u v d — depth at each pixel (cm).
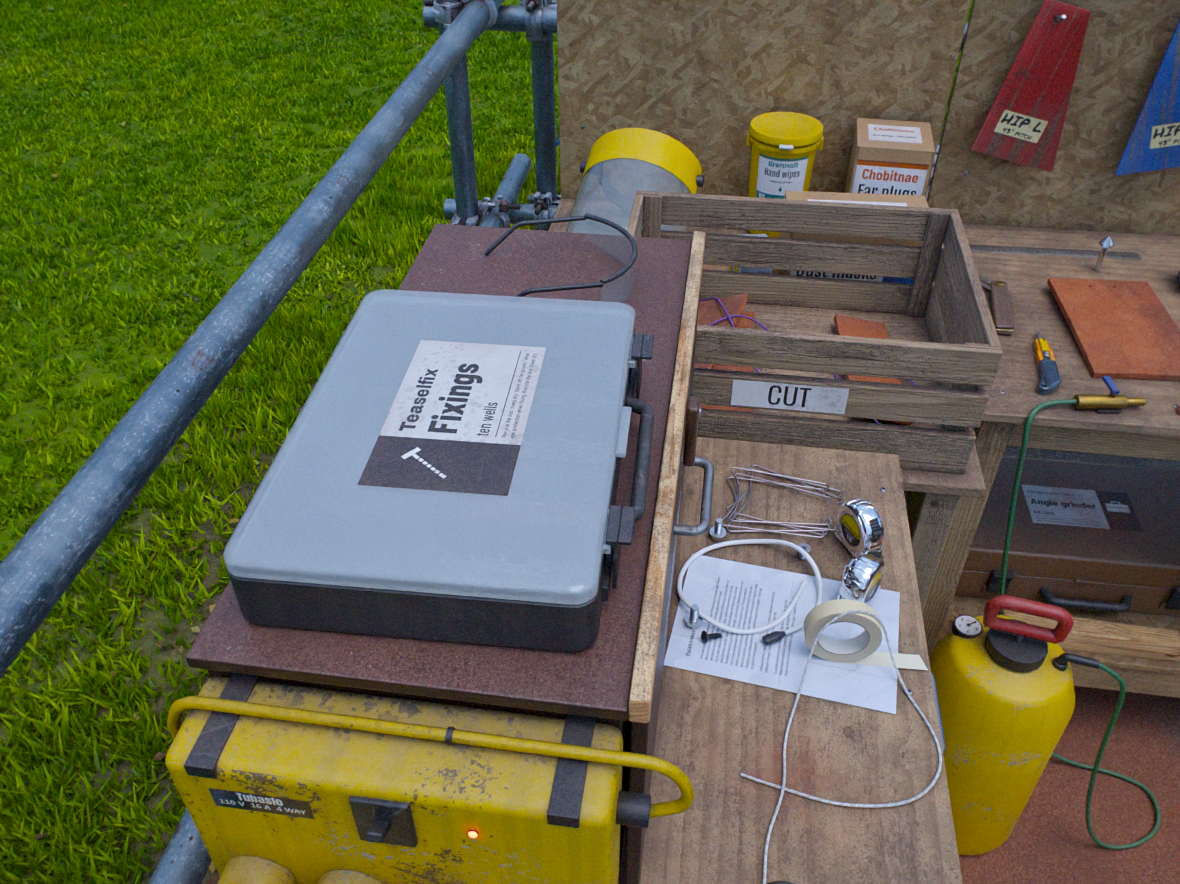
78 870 425.8
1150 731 196.1
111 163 1010.2
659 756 95.1
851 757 95.0
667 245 112.1
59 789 463.8
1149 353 153.9
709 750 95.6
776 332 125.4
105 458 81.1
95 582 562.6
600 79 184.6
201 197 948.2
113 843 440.1
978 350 122.1
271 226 905.1
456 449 73.9
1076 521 188.2
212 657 67.1
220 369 94.6
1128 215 186.3
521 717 66.9
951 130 181.1
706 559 115.2
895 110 180.3
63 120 1100.1
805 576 113.0
